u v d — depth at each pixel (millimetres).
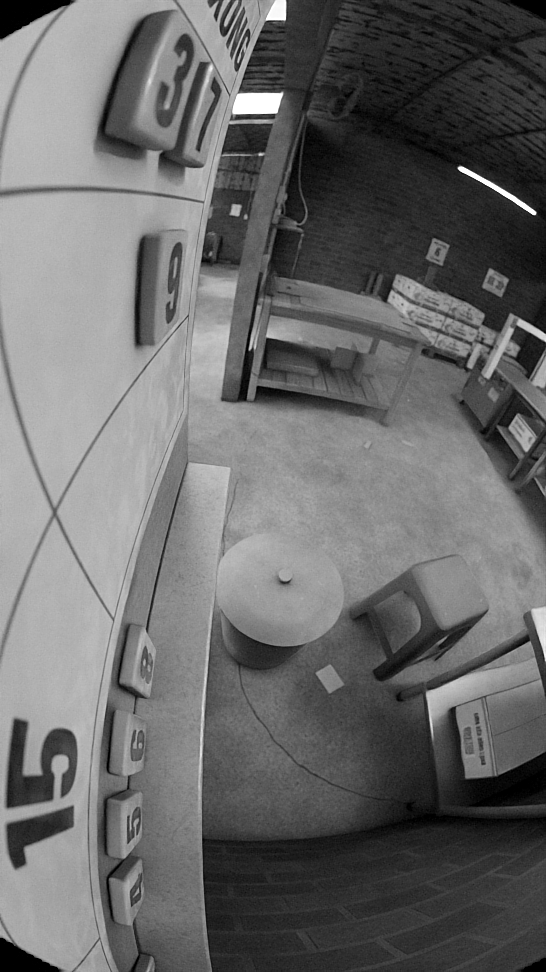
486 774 637
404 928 123
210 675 1102
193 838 135
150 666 213
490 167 2395
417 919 141
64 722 89
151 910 70
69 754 86
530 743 667
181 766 178
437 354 4676
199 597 287
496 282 4256
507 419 2853
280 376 2400
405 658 1082
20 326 58
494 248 3808
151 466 229
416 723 1078
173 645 249
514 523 2129
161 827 136
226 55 62
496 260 3961
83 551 123
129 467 178
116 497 162
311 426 2368
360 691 1161
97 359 110
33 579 82
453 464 2463
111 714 149
